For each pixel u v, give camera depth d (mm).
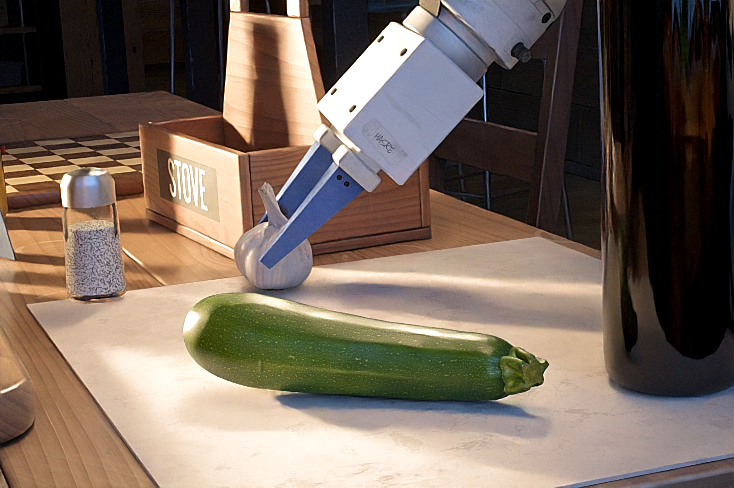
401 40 1042
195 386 856
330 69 3347
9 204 1442
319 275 1106
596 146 5640
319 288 1067
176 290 1082
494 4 1012
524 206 5261
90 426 804
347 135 1000
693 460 707
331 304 1022
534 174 1989
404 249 1188
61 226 1348
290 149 1157
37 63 9019
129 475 730
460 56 1028
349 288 1063
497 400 806
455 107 1008
